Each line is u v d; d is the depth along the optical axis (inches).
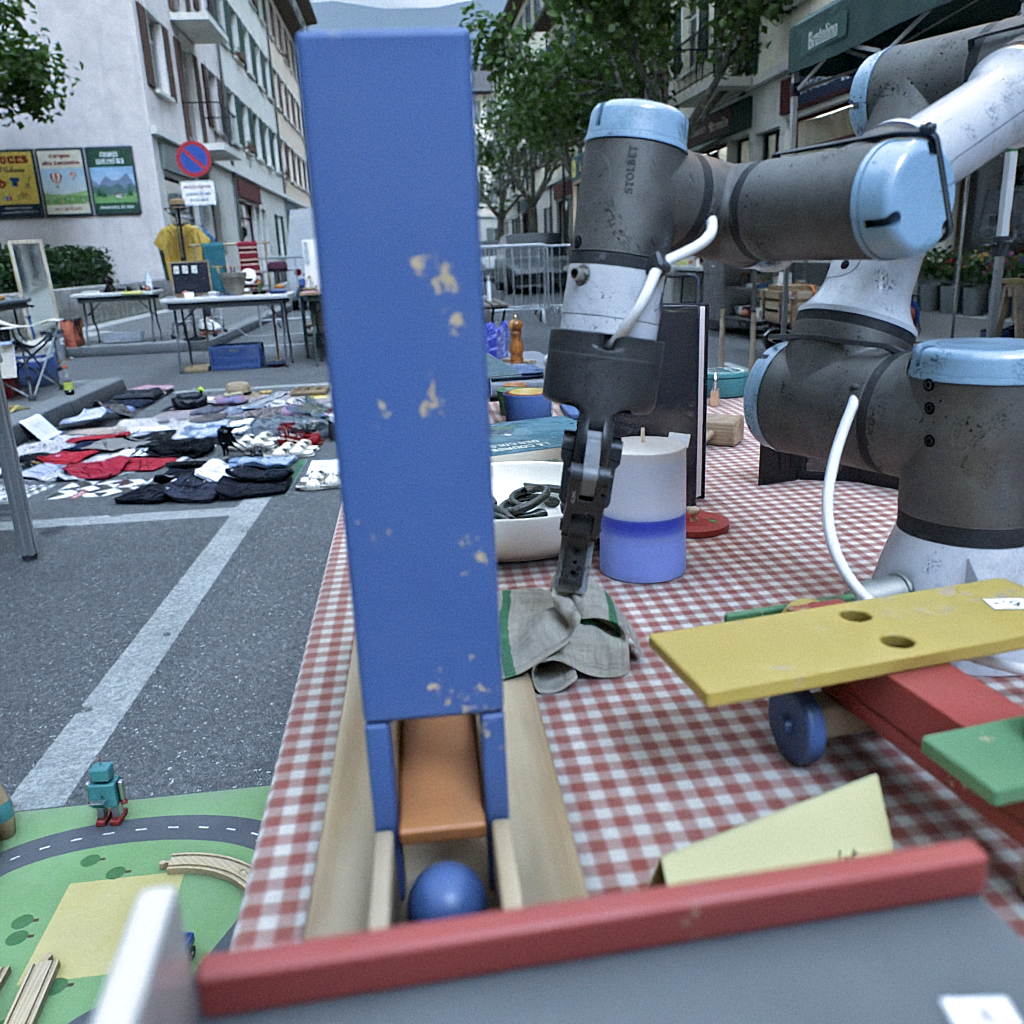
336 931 13.74
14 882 58.21
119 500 151.08
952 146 19.59
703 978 7.50
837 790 13.96
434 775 14.86
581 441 20.88
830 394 24.25
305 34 10.57
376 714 13.25
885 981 7.39
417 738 15.82
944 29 192.72
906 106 24.43
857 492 37.93
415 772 14.95
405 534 12.49
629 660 22.75
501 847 13.28
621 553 28.68
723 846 13.01
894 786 17.57
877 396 23.00
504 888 12.43
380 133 10.96
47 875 58.76
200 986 7.16
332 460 177.64
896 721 16.31
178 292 338.72
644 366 20.96
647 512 27.99
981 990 7.26
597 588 23.30
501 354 130.73
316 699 22.08
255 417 228.43
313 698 22.14
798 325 25.87
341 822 16.40
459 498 12.42
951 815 16.63
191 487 155.10
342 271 11.38
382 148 11.01
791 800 17.29
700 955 7.75
